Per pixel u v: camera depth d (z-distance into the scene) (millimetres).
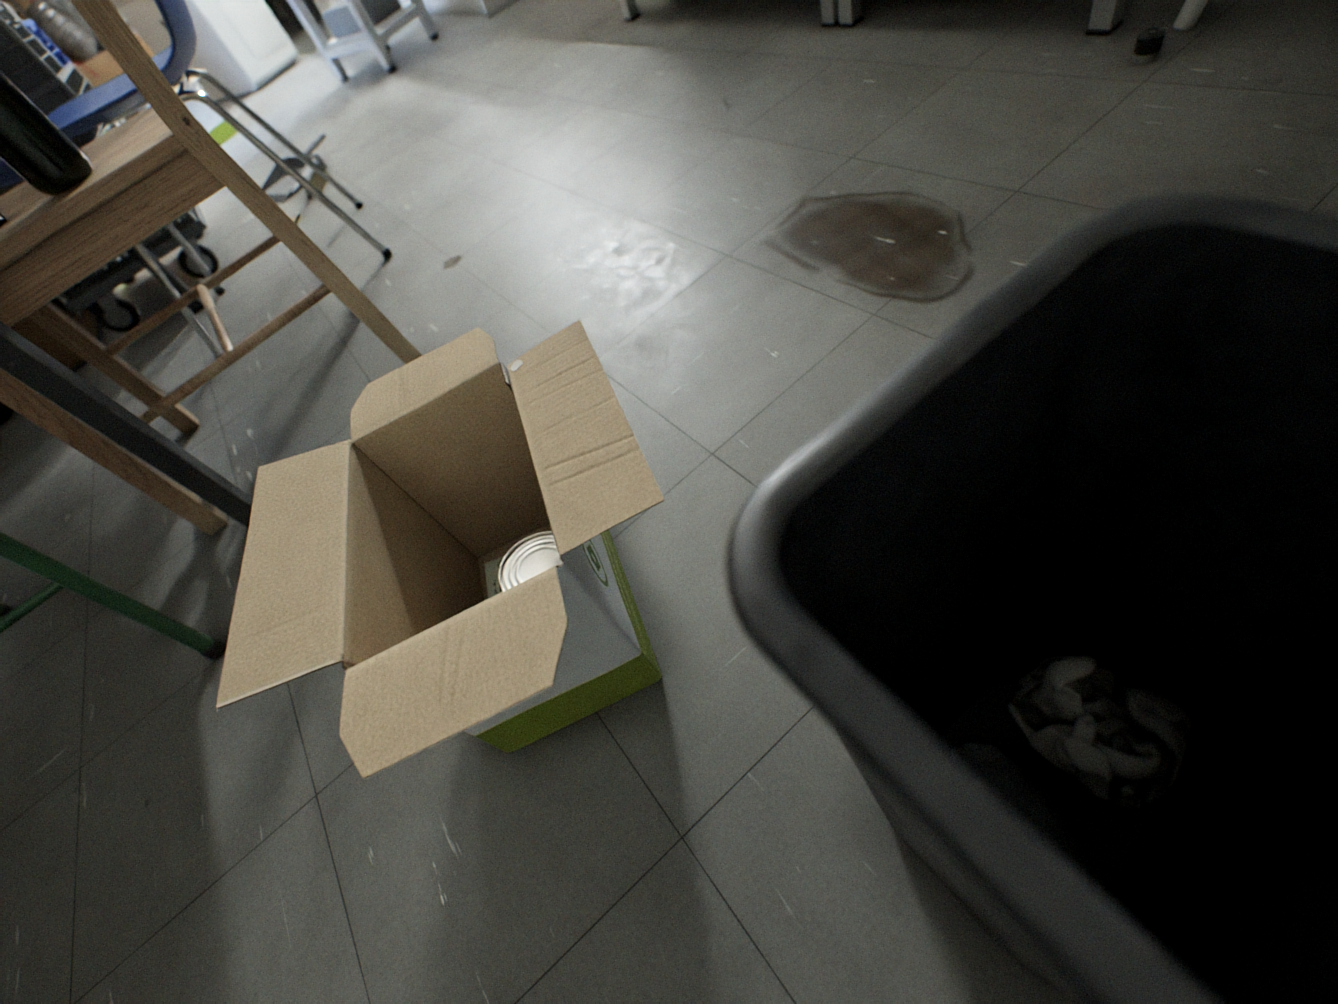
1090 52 996
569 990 479
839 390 749
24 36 1441
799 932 453
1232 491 262
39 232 723
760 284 924
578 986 478
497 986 497
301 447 1086
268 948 577
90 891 681
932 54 1166
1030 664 467
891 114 1087
